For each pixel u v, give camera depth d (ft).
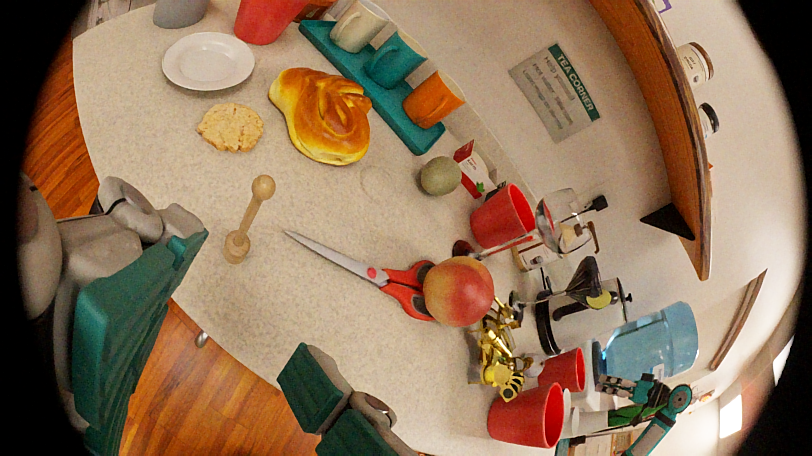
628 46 0.868
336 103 0.818
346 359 0.666
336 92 0.854
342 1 1.420
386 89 1.432
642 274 1.977
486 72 1.534
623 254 1.957
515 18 1.202
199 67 0.569
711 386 2.675
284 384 0.204
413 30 1.481
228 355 2.326
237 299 0.519
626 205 1.681
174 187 0.467
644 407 0.897
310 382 0.190
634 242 1.832
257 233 0.626
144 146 0.402
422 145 1.444
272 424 2.257
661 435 0.605
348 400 0.188
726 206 1.048
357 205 0.938
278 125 0.798
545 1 1.033
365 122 0.906
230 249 0.483
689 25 0.494
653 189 1.474
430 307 0.853
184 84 0.487
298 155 0.822
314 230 0.768
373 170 1.076
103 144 0.278
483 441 0.871
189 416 1.521
